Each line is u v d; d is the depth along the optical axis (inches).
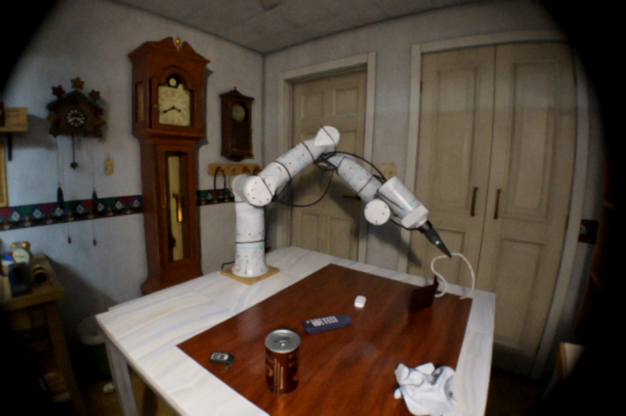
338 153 50.18
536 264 56.54
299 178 100.26
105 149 63.43
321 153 47.74
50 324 38.22
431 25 64.34
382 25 71.97
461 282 66.81
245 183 42.05
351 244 89.73
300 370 25.47
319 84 91.20
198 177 84.77
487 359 26.19
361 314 35.76
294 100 98.28
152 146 64.94
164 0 61.30
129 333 29.53
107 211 65.38
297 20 73.43
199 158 84.30
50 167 54.56
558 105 50.36
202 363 25.78
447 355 27.26
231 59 88.89
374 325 33.23
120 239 68.53
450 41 61.83
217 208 91.53
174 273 72.83
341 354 27.88
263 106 102.42
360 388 23.22
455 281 68.13
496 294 62.25
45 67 50.49
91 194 62.07
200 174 85.20
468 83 61.44
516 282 59.12
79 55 55.65
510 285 59.97
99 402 49.88
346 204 89.59
